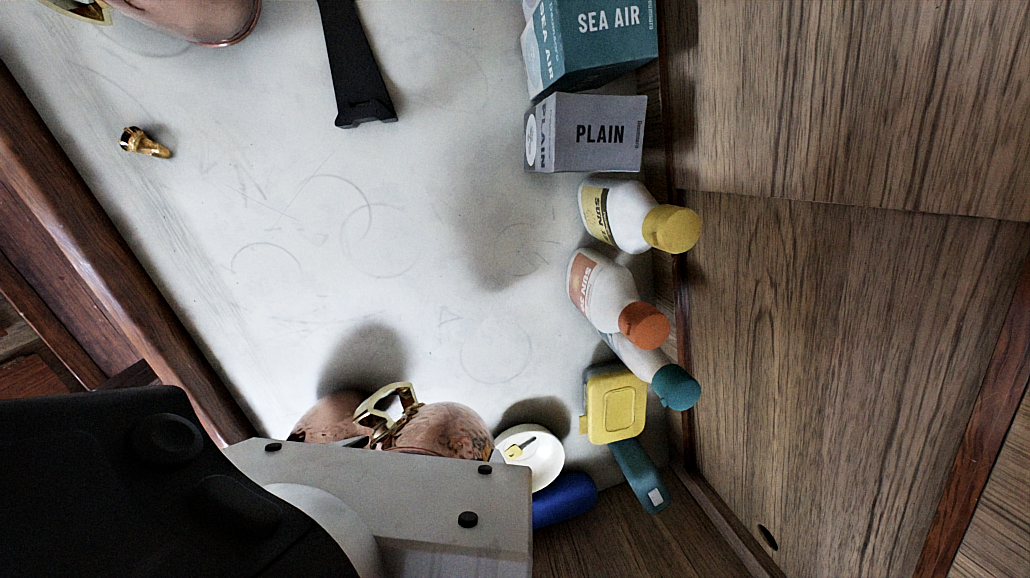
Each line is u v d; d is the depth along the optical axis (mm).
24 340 942
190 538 52
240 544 55
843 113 181
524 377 430
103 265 271
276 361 356
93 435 55
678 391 282
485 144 330
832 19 173
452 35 295
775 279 265
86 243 263
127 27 250
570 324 419
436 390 408
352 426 319
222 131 283
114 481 53
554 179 356
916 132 155
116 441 57
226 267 317
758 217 264
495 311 391
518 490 123
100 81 256
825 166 197
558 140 242
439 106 311
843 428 245
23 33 239
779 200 242
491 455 203
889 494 226
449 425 215
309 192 311
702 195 317
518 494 120
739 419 360
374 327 366
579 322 420
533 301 397
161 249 301
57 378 977
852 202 189
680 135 308
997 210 138
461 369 406
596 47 228
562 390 450
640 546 450
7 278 938
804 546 319
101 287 271
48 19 239
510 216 359
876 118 168
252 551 55
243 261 318
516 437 453
